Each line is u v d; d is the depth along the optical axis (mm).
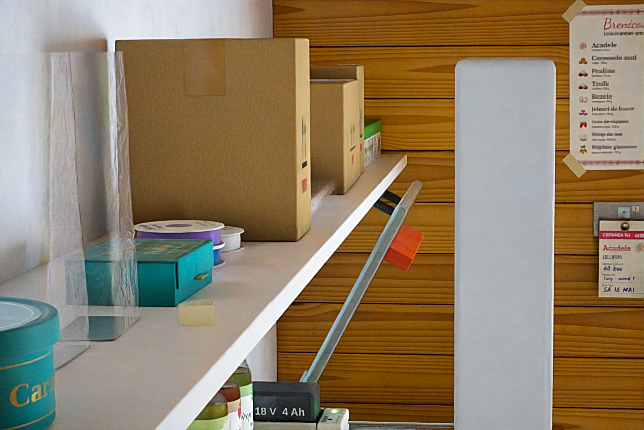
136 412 821
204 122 1513
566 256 2697
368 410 2778
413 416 2768
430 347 2748
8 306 822
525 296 443
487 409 448
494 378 447
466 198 442
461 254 444
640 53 2635
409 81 2694
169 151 1521
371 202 2004
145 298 1150
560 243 2695
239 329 1057
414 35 2683
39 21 1368
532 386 446
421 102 2696
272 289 1227
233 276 1297
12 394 756
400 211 2725
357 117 2167
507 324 445
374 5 2686
